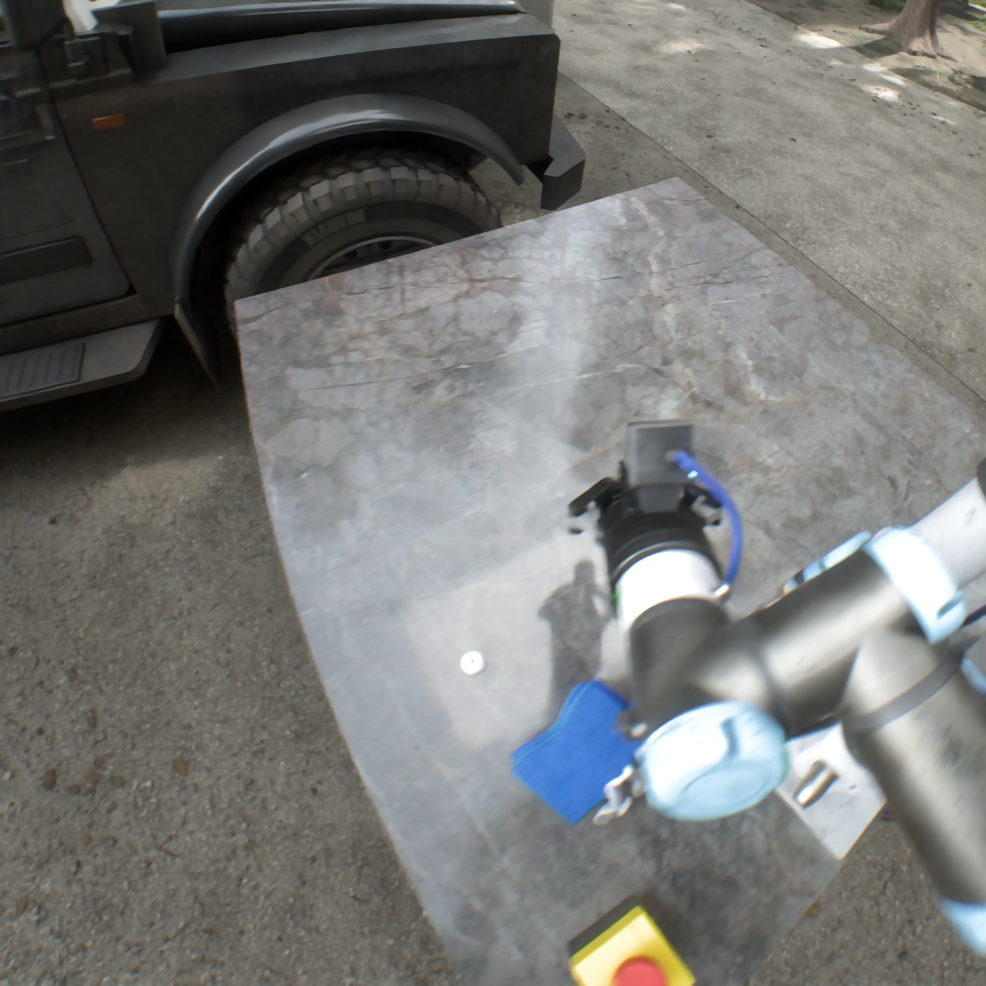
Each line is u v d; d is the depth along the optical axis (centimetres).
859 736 12.2
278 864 38.2
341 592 39.5
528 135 143.7
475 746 29.2
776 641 15.9
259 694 65.8
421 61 113.8
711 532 51.5
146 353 94.6
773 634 16.3
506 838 22.3
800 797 22.9
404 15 125.3
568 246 94.9
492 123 134.6
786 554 49.0
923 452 61.5
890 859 44.3
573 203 248.2
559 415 64.0
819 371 74.8
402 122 109.2
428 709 31.5
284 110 100.1
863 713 12.5
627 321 80.6
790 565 47.8
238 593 83.7
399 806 23.2
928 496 55.1
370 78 108.6
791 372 74.3
